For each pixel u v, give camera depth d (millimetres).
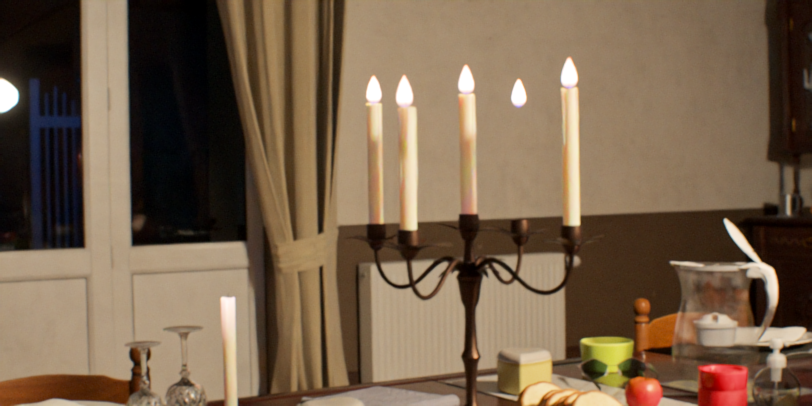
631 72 5858
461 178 1661
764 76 6344
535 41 5556
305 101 4727
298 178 4739
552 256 5430
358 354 5097
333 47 4924
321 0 4870
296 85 4737
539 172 5574
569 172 1568
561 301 5462
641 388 1892
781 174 6418
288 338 4714
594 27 5736
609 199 5792
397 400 1983
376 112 1742
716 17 6156
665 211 5981
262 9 4629
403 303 5035
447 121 5313
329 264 4829
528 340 5375
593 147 5738
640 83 5888
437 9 5281
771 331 2674
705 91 6117
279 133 4650
